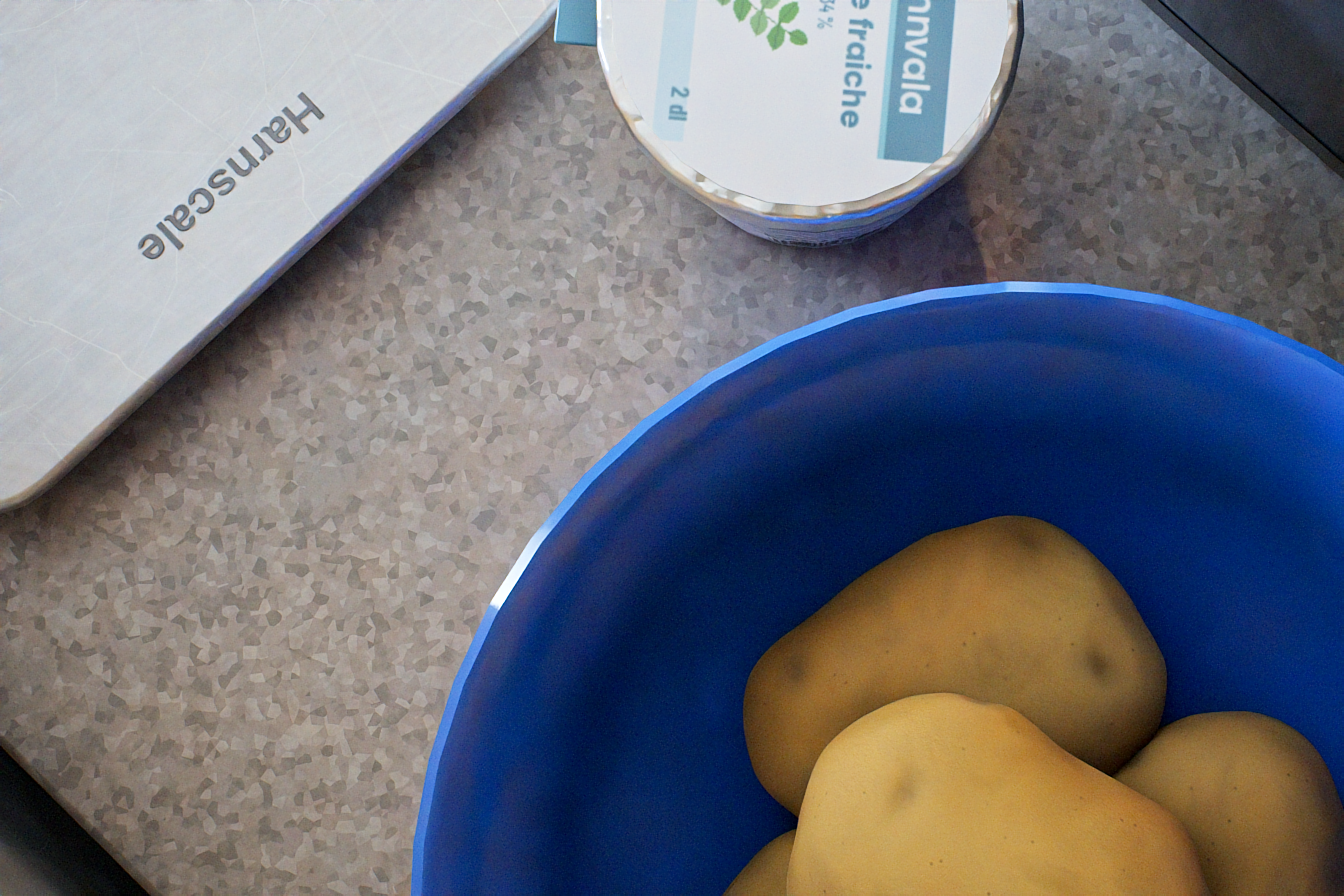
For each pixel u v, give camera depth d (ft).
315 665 1.587
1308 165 1.636
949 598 1.409
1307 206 1.631
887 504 1.512
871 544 1.523
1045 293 1.336
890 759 1.305
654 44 1.409
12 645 1.592
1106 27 1.654
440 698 1.583
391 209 1.638
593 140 1.645
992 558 1.415
